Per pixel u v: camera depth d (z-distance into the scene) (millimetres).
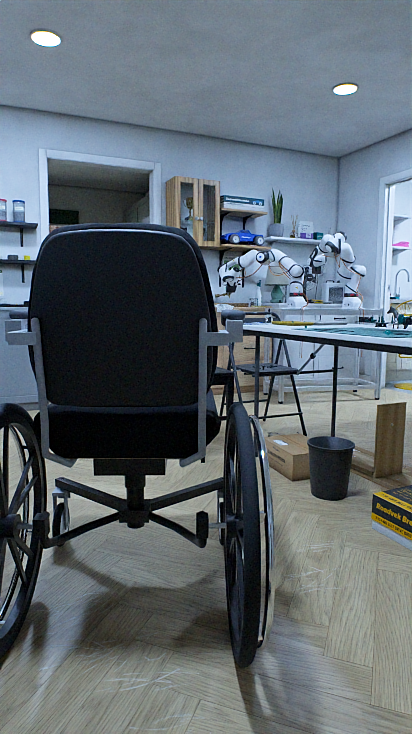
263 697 1044
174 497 1577
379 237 4749
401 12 2587
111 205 6852
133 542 1733
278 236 4857
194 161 4578
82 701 1029
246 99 3756
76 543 1721
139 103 3842
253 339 4603
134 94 3674
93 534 1790
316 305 4804
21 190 3994
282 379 4130
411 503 1741
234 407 1166
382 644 1210
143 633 1250
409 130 4358
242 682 1087
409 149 4371
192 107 3919
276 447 2474
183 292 1147
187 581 1490
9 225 3900
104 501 1564
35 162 4012
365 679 1094
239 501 1180
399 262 5773
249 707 1017
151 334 1175
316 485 2132
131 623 1289
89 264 1121
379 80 3401
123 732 954
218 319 4436
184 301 1153
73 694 1048
